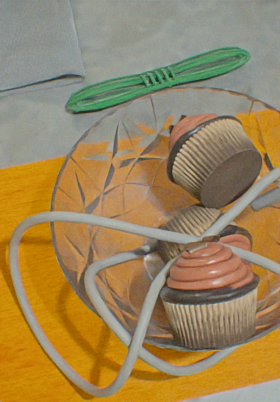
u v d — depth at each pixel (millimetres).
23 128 755
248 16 796
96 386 655
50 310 682
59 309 682
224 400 650
